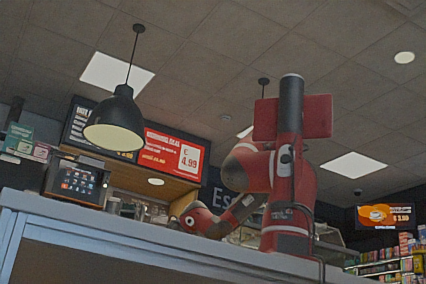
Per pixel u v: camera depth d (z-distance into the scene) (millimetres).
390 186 6110
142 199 5589
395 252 5599
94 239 954
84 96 4854
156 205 5652
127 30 3814
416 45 3594
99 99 4878
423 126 4665
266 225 1300
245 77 4239
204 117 4987
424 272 4078
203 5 3459
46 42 4075
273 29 3615
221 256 1062
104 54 4135
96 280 1577
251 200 1828
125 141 3362
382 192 6312
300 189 1333
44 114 5316
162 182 5180
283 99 1489
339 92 4291
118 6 3564
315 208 6748
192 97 4648
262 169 1460
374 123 4711
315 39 3666
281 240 1238
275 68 4067
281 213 1286
